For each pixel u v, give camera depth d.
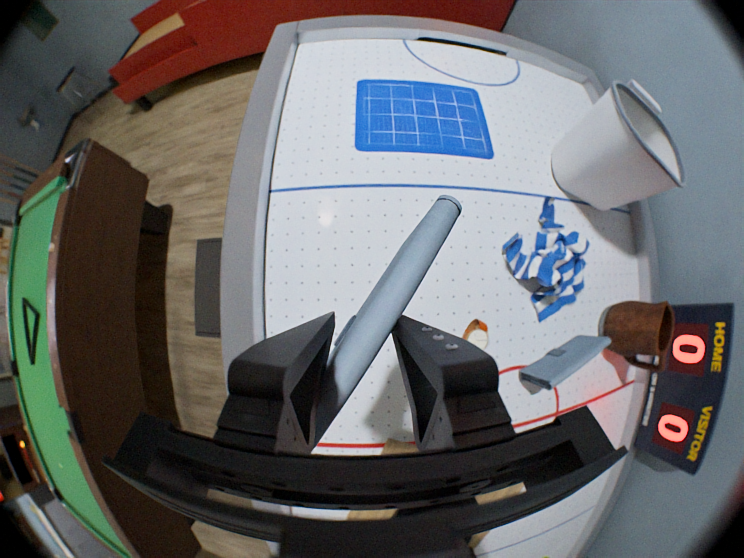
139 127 1.316
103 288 0.655
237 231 0.398
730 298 0.168
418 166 0.461
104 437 0.483
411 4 0.874
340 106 0.473
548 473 0.052
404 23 0.461
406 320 0.121
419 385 0.104
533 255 0.415
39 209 0.467
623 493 0.341
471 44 0.538
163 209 1.244
